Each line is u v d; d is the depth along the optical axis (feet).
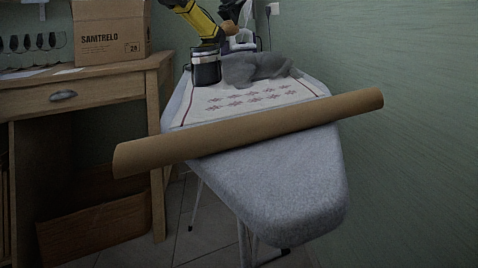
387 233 1.856
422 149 1.489
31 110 3.618
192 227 4.302
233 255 3.733
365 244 2.156
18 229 3.615
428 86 1.420
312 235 0.773
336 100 1.403
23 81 3.553
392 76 1.701
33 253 3.869
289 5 3.799
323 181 0.914
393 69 1.687
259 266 3.536
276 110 1.302
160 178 4.127
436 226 1.425
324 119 1.342
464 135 1.230
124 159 1.017
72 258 3.858
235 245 3.894
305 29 3.216
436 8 1.339
